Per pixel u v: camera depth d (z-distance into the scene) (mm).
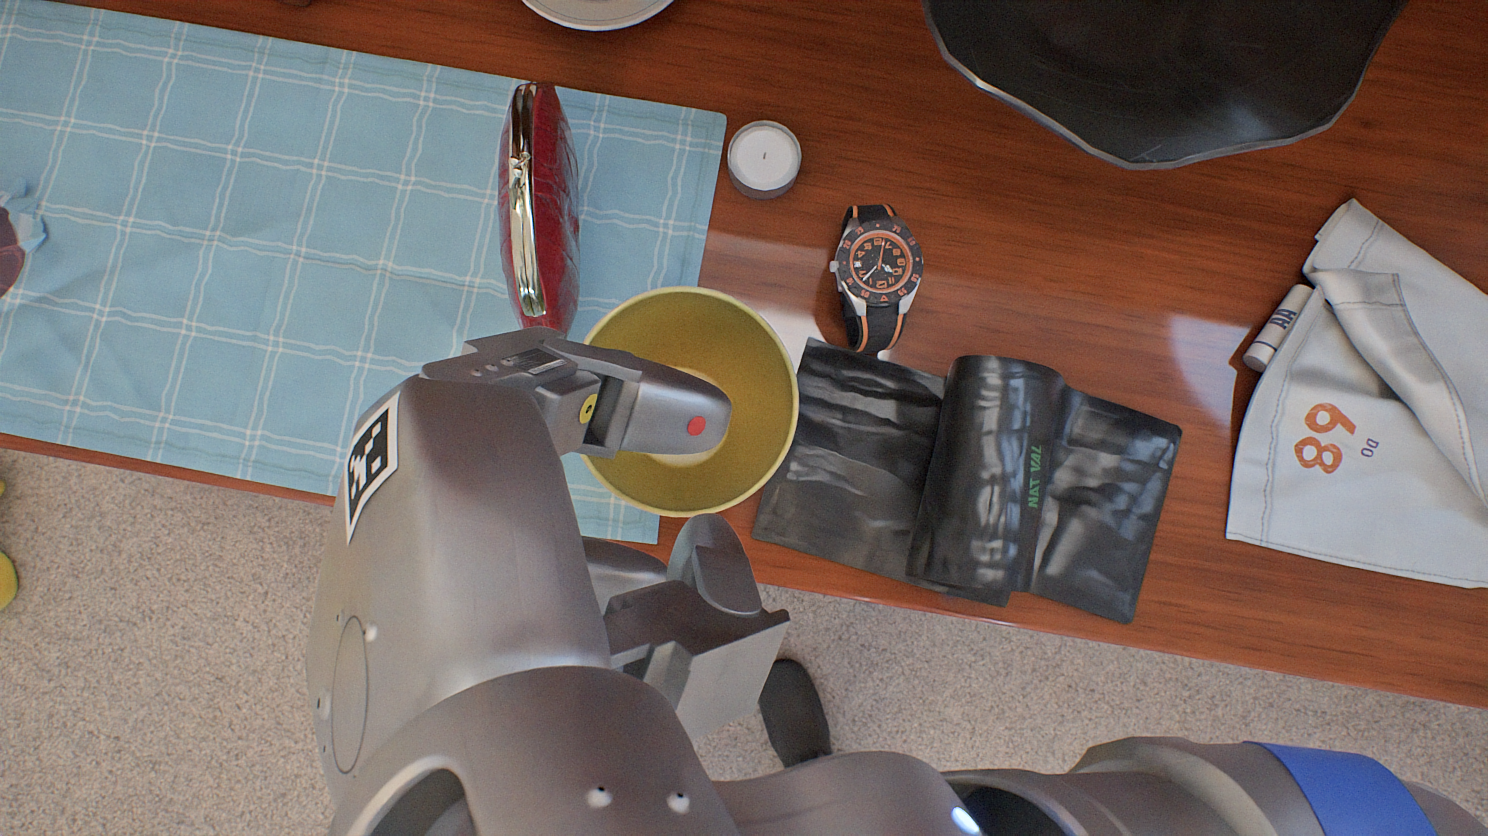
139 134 504
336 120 508
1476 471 472
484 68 515
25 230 489
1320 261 509
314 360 488
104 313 489
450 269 497
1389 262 508
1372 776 185
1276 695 1223
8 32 511
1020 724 1209
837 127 515
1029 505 439
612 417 256
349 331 491
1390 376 487
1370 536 488
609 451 258
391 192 503
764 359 448
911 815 144
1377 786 183
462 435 182
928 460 487
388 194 503
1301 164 520
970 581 435
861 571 481
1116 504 480
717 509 413
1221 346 503
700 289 426
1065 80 452
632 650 187
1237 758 182
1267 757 185
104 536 1213
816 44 522
